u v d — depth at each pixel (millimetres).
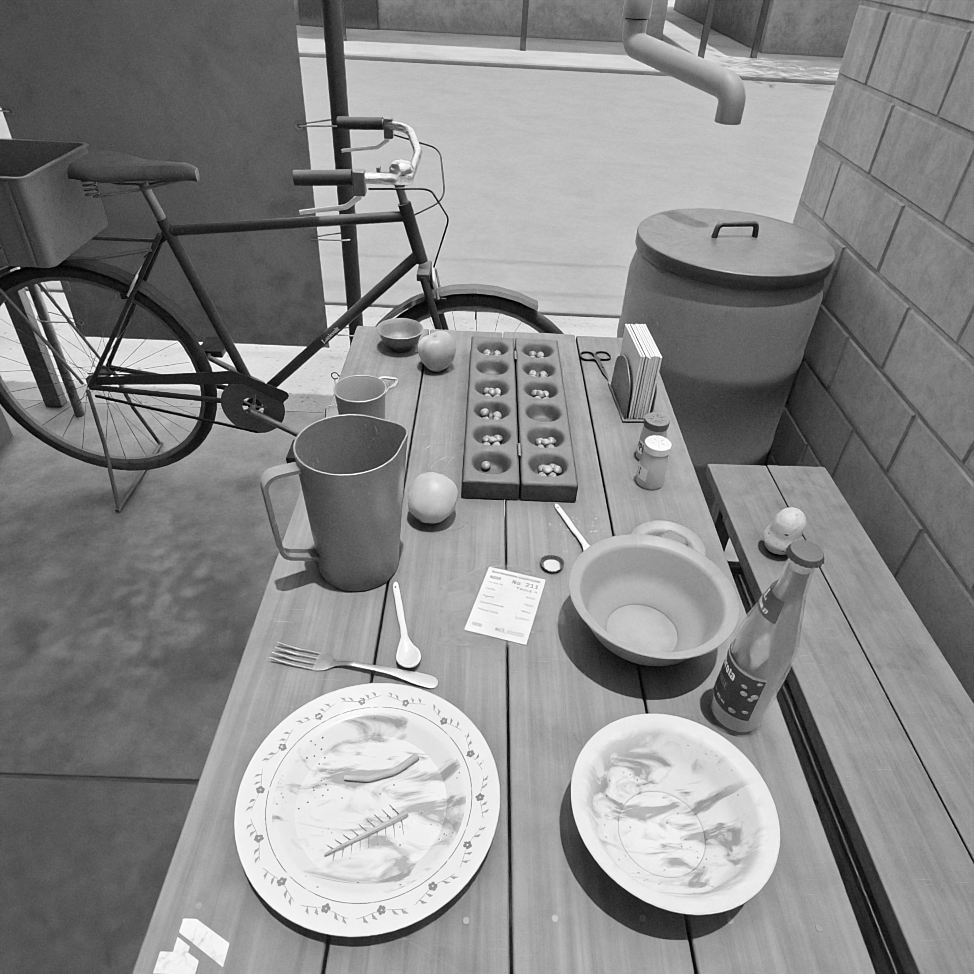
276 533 814
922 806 1014
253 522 2075
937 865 949
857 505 1685
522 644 830
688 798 681
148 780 1456
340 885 605
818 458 1894
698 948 590
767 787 639
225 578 1897
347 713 726
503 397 1194
